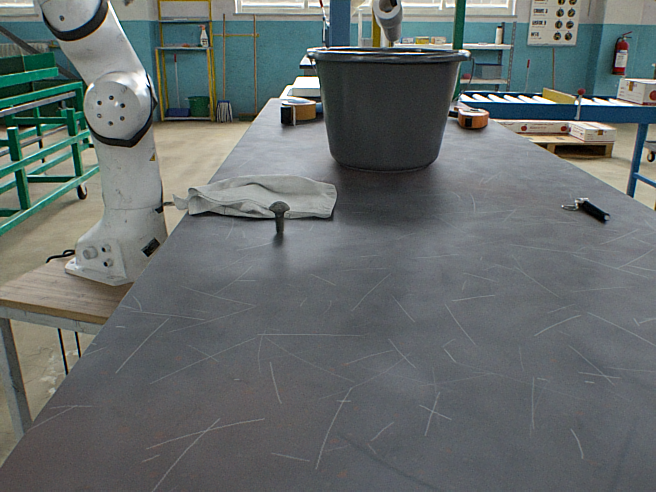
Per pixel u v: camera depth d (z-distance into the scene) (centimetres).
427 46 685.5
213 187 103.2
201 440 42.9
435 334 58.0
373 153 118.8
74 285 109.9
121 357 53.6
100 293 106.6
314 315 61.7
